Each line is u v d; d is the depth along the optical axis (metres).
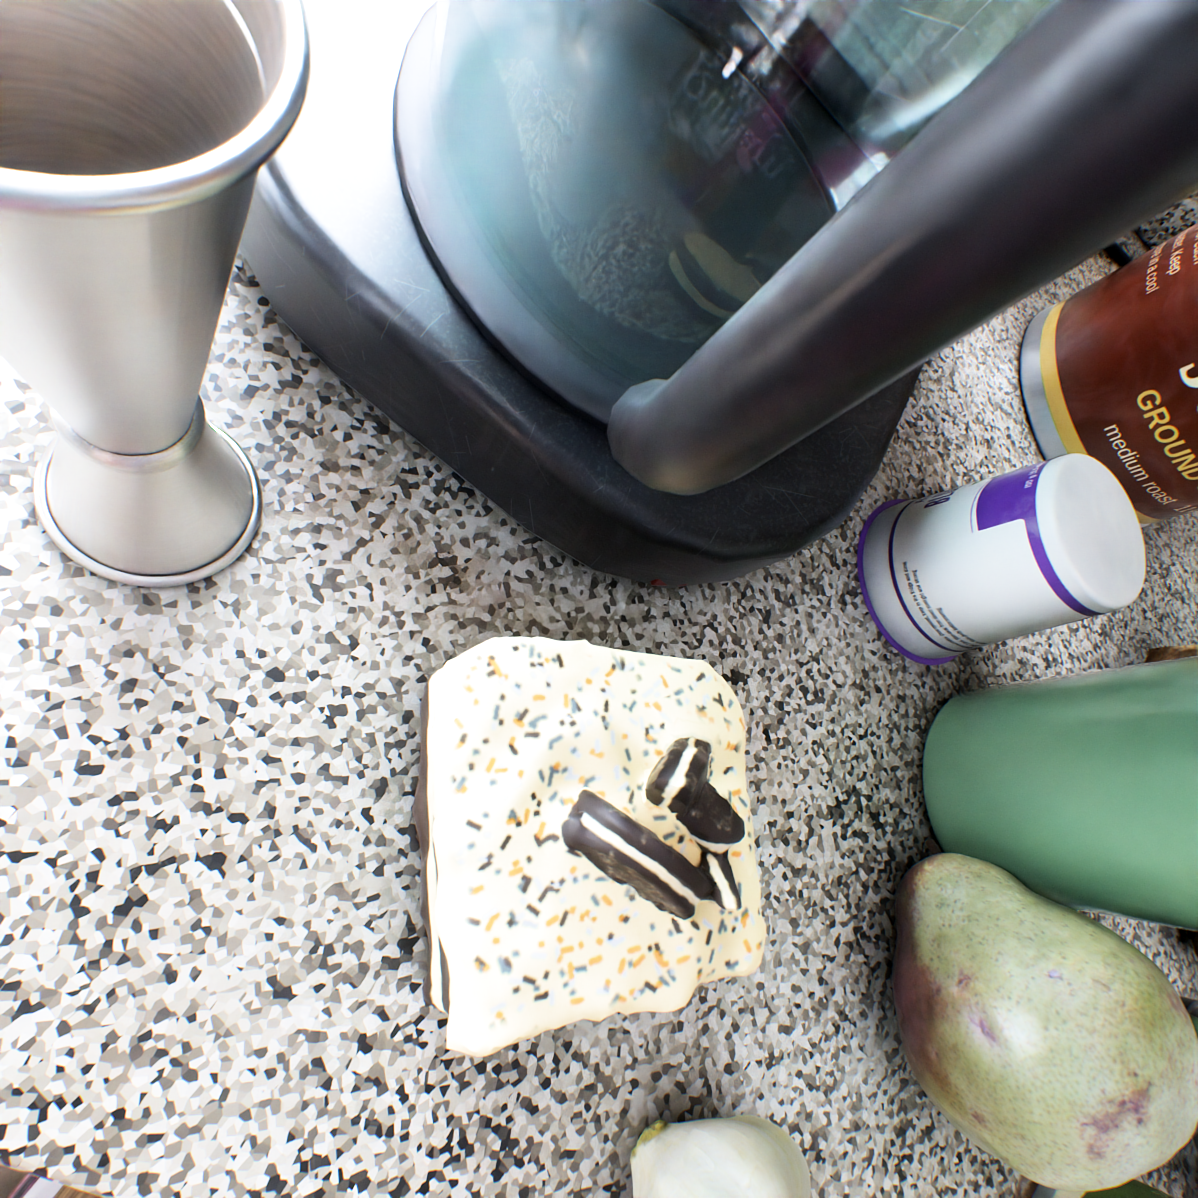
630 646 0.206
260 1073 0.144
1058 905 0.203
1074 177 0.051
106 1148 0.130
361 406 0.182
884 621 0.257
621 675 0.155
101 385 0.086
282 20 0.061
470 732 0.137
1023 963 0.185
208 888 0.146
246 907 0.148
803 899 0.217
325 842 0.158
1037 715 0.221
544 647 0.147
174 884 0.143
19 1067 0.127
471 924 0.131
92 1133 0.130
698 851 0.156
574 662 0.150
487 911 0.133
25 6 0.071
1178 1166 0.276
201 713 0.152
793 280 0.072
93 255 0.060
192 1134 0.137
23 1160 0.125
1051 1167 0.172
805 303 0.071
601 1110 0.175
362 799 0.163
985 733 0.233
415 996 0.160
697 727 0.158
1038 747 0.214
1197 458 0.295
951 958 0.197
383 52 0.156
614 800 0.149
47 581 0.144
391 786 0.167
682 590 0.219
